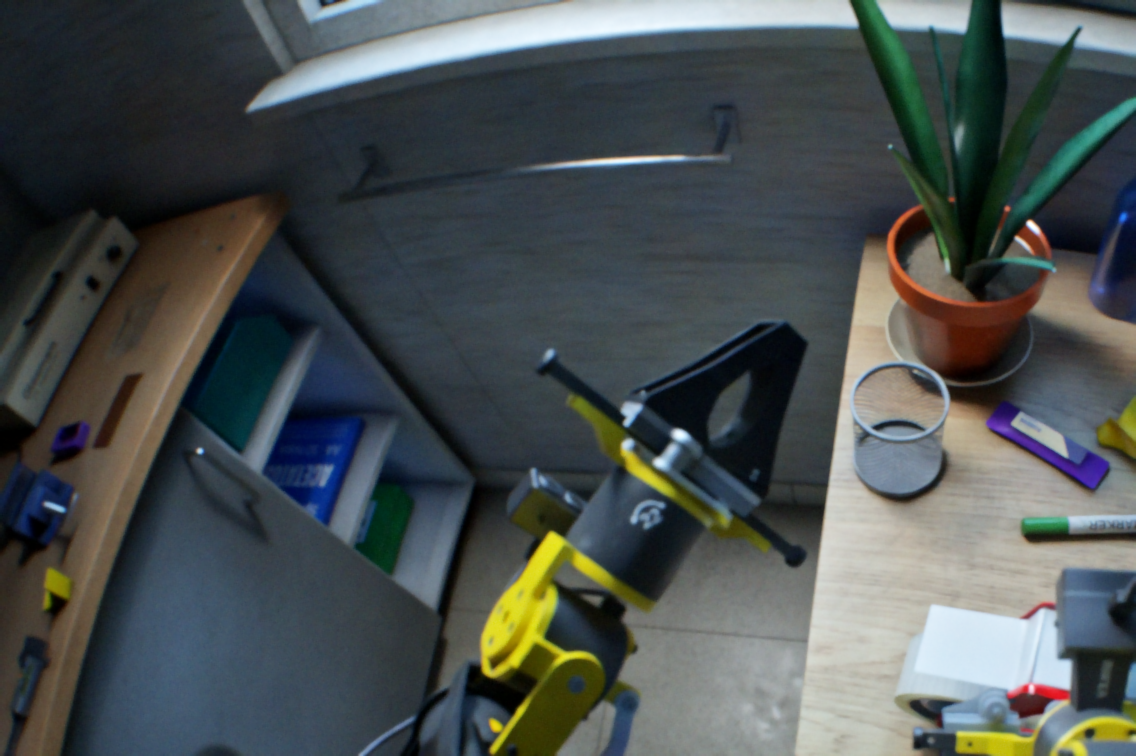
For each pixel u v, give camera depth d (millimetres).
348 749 1098
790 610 1474
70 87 494
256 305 912
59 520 567
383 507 1358
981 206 632
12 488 542
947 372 756
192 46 514
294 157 711
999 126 565
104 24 436
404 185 711
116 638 621
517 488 398
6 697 499
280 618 921
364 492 1158
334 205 800
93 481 583
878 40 505
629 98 692
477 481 1536
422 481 1461
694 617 1468
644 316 1046
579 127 726
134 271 699
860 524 712
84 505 574
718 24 560
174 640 717
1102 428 734
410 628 1271
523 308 1028
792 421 1285
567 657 341
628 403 361
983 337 685
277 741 923
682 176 801
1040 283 641
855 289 975
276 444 1172
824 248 907
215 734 794
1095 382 768
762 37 572
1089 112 676
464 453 1442
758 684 1426
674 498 358
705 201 838
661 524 358
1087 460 724
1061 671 478
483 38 574
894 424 744
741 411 400
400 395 1177
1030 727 651
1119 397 762
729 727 1399
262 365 896
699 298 1007
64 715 518
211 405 809
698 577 1495
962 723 421
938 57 470
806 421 1282
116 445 598
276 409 914
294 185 755
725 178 804
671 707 1410
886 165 775
